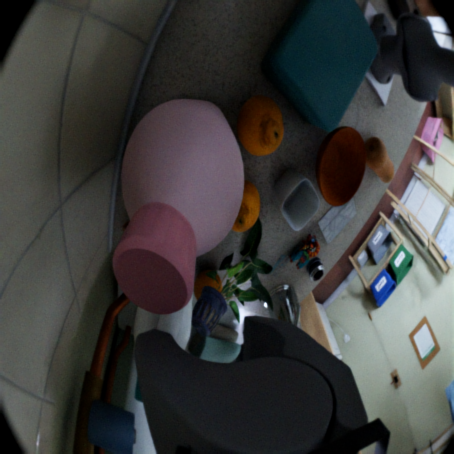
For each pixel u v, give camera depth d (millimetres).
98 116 121
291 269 412
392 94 182
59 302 120
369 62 115
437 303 700
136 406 284
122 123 189
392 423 679
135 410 276
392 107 198
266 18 146
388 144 246
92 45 59
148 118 63
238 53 175
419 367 682
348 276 2092
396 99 186
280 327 95
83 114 93
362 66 121
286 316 381
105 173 194
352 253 1850
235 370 57
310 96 150
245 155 256
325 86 143
